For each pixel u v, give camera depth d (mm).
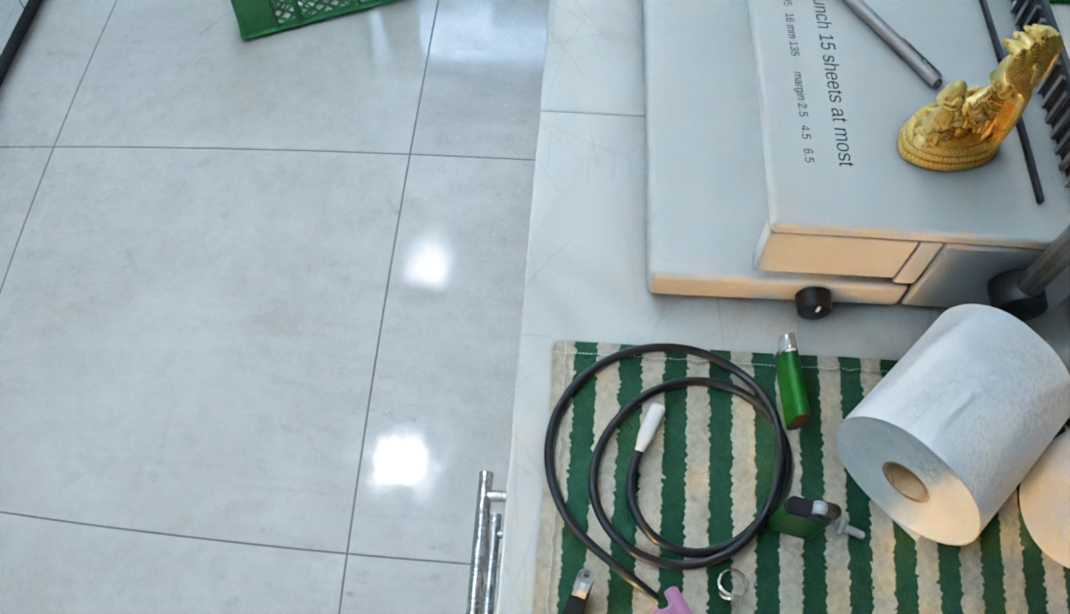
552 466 587
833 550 565
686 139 668
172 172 1734
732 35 715
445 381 1535
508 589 559
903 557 562
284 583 1383
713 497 582
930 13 629
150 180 1726
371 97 1809
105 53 1885
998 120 539
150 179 1727
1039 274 540
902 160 568
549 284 655
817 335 636
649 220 641
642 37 761
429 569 1394
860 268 590
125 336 1575
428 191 1705
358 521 1428
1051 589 549
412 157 1741
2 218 1694
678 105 682
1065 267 525
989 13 623
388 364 1549
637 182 694
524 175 1720
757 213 639
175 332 1578
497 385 1531
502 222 1673
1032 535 564
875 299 629
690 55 705
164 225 1679
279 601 1370
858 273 596
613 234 673
